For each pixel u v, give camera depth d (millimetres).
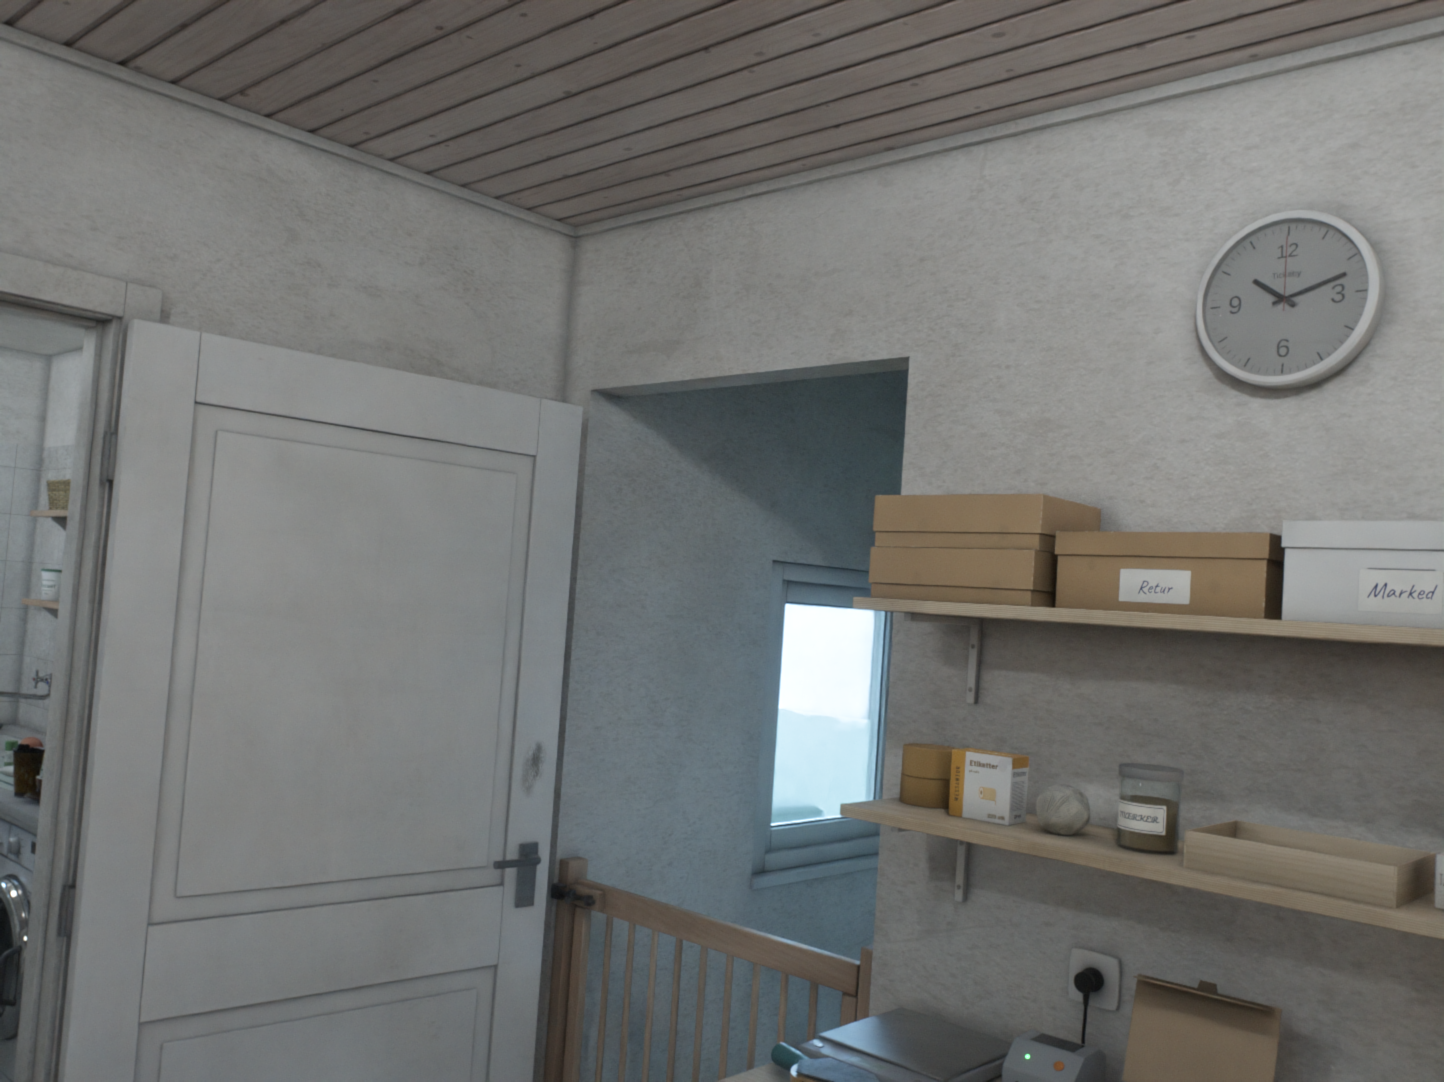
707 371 2680
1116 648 2000
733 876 3335
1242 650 1865
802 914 3554
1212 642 1897
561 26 1966
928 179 2327
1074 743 2036
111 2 1977
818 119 2249
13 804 3595
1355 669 1757
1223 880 1614
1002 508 1898
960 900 2139
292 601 2390
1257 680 1847
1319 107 1855
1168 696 1936
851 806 2024
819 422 3573
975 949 2128
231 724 2314
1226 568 1674
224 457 2301
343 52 2104
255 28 2035
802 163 2474
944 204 2298
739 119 2274
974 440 2212
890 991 2236
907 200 2356
